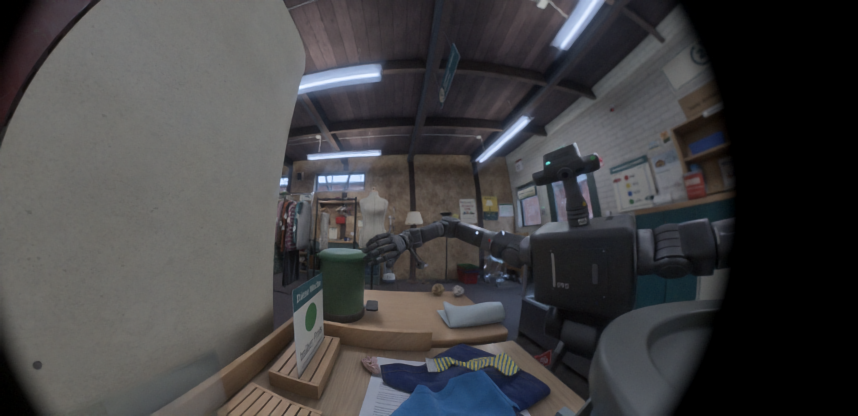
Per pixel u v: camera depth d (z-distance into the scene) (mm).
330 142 3296
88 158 67
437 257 3507
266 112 379
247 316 302
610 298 142
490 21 927
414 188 3902
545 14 614
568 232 269
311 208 2157
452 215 3606
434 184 3826
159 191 158
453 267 3384
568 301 246
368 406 188
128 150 112
